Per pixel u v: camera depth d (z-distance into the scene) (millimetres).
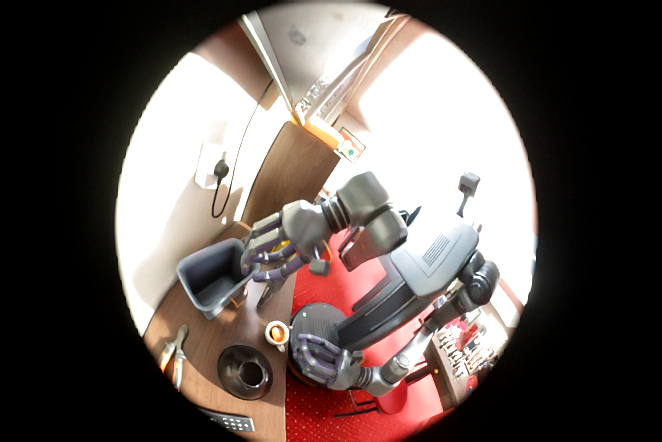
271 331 266
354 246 306
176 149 89
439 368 279
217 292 264
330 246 2391
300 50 107
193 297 132
